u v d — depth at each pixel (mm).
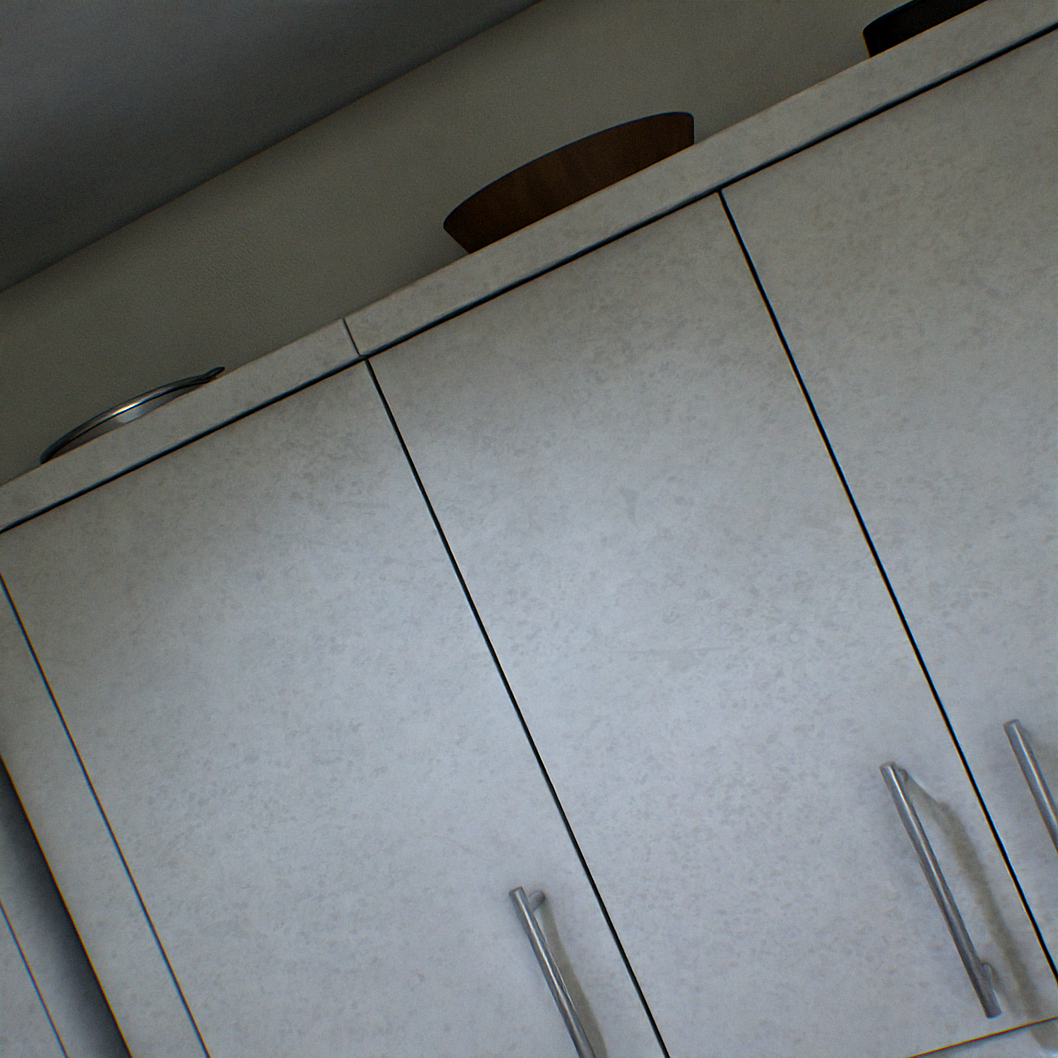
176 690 1394
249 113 1513
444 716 1323
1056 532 1161
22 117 1289
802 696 1232
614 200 1212
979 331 1158
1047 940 1202
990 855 1206
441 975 1355
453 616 1308
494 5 1500
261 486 1344
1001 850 1208
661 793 1276
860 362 1186
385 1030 1378
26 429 1778
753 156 1177
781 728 1240
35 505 1398
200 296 1694
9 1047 1365
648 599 1258
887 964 1240
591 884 1306
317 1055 1401
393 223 1619
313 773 1366
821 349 1193
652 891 1289
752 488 1222
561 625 1282
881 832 1228
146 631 1395
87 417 1753
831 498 1205
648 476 1245
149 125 1431
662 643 1259
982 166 1143
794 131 1166
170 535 1376
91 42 1200
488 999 1345
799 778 1241
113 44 1220
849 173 1170
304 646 1352
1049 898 1197
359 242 1633
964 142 1144
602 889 1302
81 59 1223
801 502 1212
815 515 1211
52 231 1620
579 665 1282
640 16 1519
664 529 1247
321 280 1651
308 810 1372
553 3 1542
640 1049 1310
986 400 1163
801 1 1474
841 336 1187
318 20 1349
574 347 1248
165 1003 1441
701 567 1242
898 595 1200
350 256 1638
